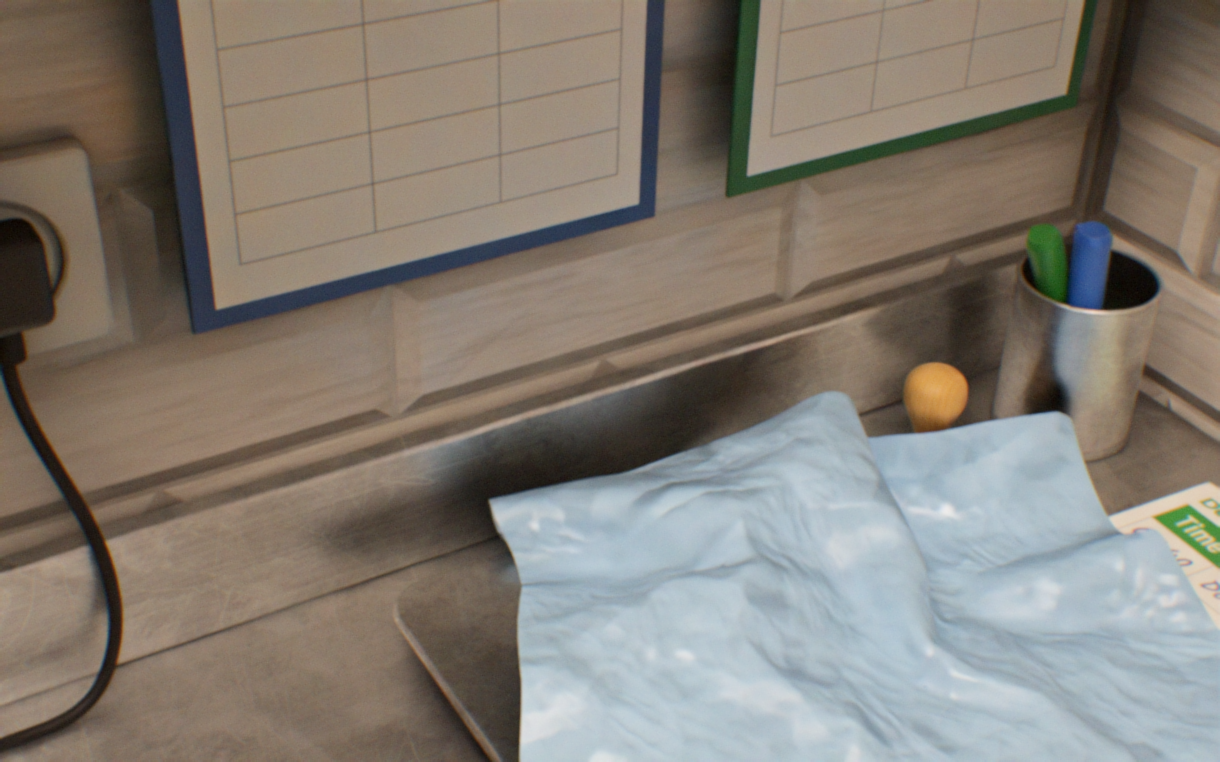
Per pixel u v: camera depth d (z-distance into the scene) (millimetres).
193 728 749
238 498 771
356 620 809
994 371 1005
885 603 771
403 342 797
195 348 740
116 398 730
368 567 828
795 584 760
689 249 857
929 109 864
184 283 720
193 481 776
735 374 895
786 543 788
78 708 748
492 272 802
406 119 709
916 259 953
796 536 794
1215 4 891
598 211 786
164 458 757
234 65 659
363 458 799
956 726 727
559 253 818
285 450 794
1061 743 720
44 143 656
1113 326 885
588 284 834
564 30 728
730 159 813
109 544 745
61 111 657
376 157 711
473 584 800
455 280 794
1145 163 954
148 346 730
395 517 821
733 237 869
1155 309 900
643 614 729
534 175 757
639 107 769
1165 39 920
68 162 653
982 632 784
